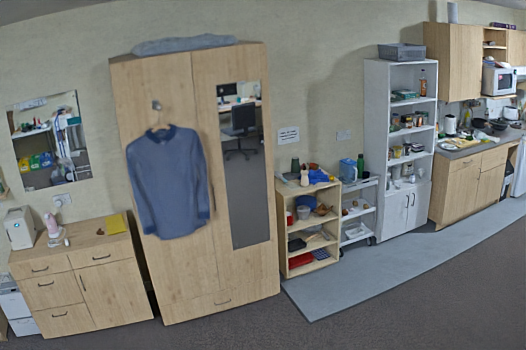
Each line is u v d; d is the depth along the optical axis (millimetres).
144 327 2912
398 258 3555
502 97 3646
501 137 3852
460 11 3764
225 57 2377
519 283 2864
